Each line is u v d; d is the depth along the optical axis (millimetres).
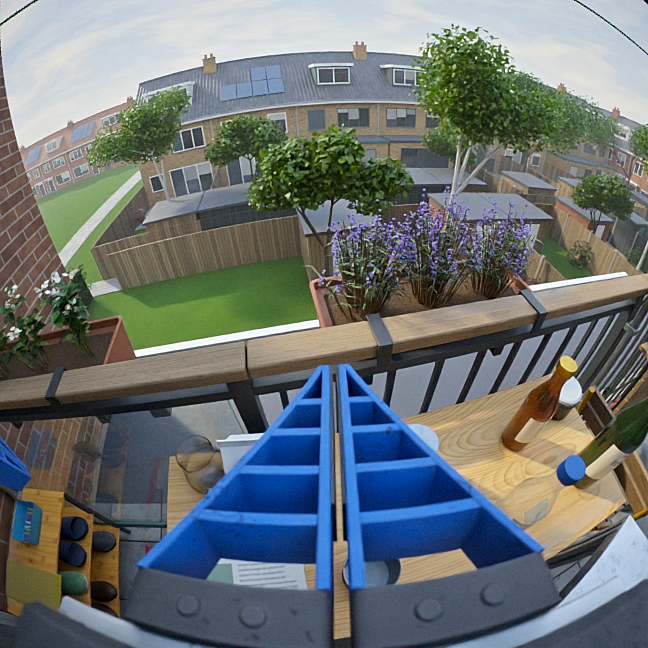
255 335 2034
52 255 1297
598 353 843
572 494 426
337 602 362
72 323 531
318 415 100
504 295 687
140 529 1153
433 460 71
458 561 388
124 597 889
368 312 666
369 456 88
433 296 665
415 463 71
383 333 521
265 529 58
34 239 1136
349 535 53
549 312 550
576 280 2332
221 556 65
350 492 64
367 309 646
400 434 84
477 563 57
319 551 50
